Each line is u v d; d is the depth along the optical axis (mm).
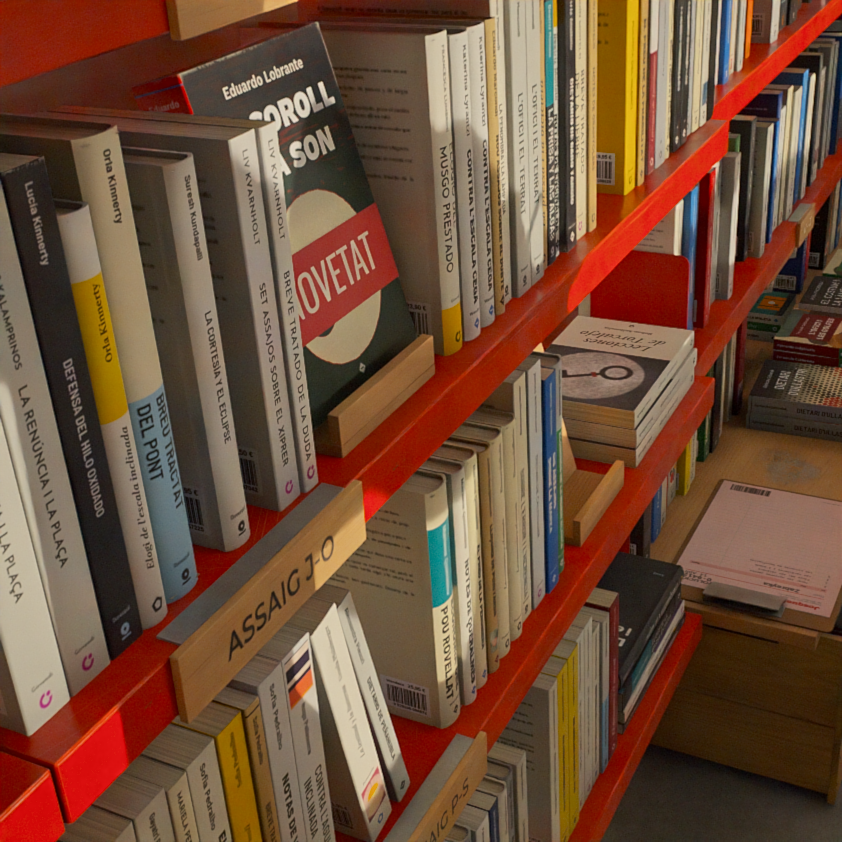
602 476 1262
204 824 673
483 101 818
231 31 996
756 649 1848
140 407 567
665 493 1790
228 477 636
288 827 753
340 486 704
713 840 1882
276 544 652
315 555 671
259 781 712
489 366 856
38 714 539
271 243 631
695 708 1950
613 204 1102
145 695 567
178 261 577
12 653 518
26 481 508
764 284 1758
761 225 1758
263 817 724
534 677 1053
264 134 607
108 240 530
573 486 1248
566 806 1274
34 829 514
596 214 1082
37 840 517
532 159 907
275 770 728
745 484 1883
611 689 1355
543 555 1084
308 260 735
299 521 670
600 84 1088
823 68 1978
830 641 1784
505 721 1006
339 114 772
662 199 1151
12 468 500
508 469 974
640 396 1291
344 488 699
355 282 773
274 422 662
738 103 1458
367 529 904
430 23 821
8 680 524
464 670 968
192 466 634
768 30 1614
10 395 492
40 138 513
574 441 1306
